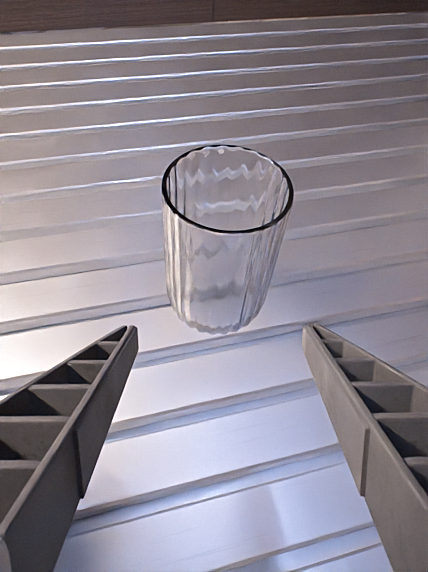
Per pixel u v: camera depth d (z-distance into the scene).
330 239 0.344
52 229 0.338
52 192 0.361
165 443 0.244
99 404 0.109
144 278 0.311
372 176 0.394
